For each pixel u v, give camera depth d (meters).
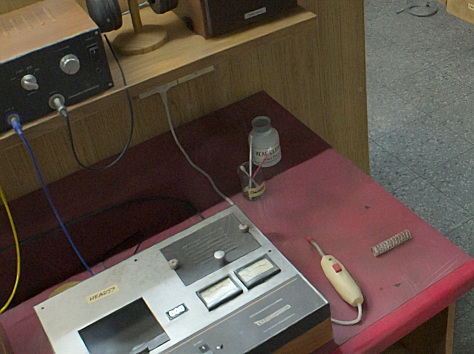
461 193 2.548
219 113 1.432
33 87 0.859
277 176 1.275
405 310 1.039
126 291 0.910
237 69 1.433
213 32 1.085
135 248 1.100
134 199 1.190
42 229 1.117
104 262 1.068
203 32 1.088
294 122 1.417
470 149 2.766
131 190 1.217
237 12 1.100
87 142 1.243
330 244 1.142
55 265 1.052
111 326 0.884
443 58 3.342
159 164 1.283
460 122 2.913
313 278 1.079
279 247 1.129
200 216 1.168
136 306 0.906
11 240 1.088
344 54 1.641
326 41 1.579
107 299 0.895
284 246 1.131
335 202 1.227
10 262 1.047
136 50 1.048
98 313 0.874
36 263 1.051
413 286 1.079
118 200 1.193
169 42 1.091
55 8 0.960
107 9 0.973
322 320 0.935
